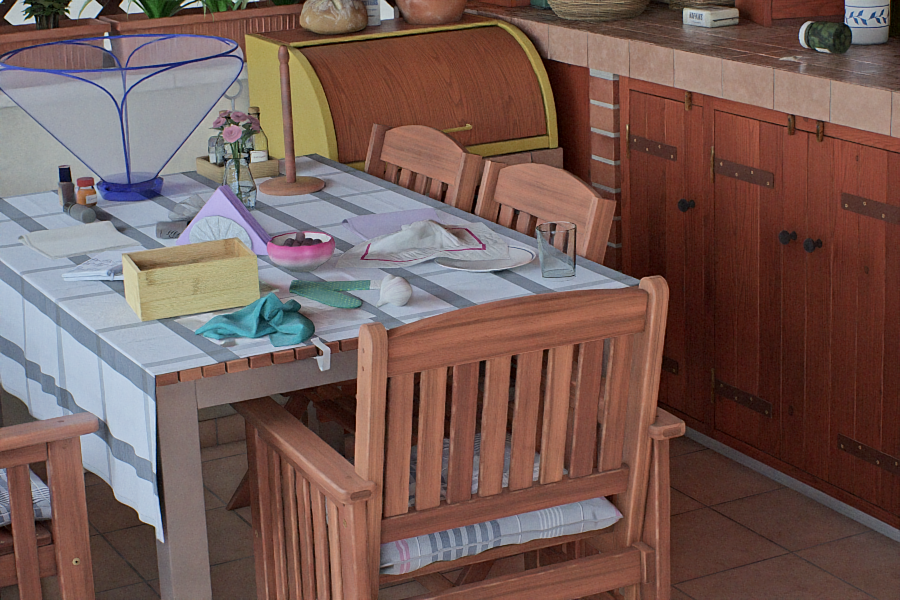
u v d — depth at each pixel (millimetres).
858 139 4170
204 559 3248
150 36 4579
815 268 4379
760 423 4673
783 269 4489
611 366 3147
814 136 4304
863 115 4072
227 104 5282
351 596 3067
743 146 4550
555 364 3095
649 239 4986
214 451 5020
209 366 3142
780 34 4822
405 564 3147
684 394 4957
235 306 3454
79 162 5122
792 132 4359
